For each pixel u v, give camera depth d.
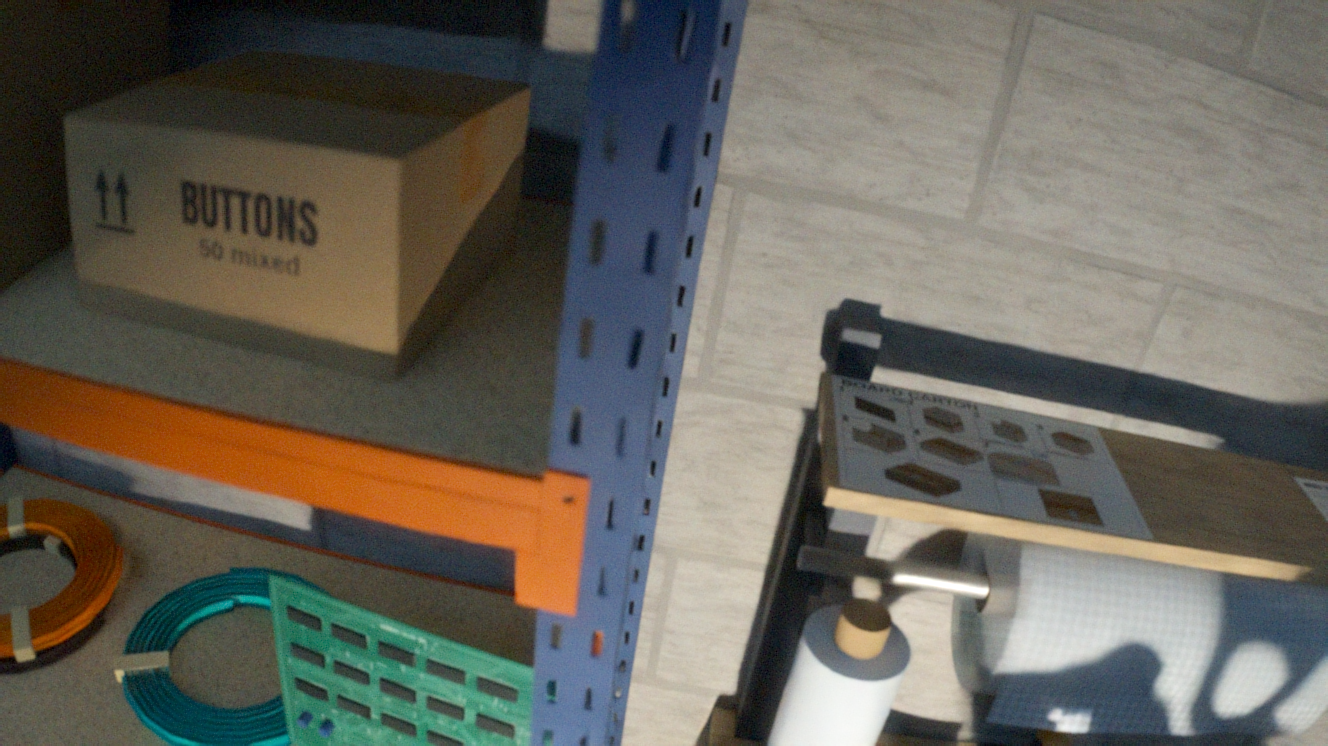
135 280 0.530
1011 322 0.930
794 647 1.162
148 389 0.488
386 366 0.540
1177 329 0.921
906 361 0.959
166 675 0.867
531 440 0.522
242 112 0.520
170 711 0.824
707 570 1.108
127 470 1.098
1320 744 1.236
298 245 0.507
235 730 0.831
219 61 0.637
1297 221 0.852
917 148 0.850
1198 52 0.782
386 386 0.541
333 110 0.546
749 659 1.177
